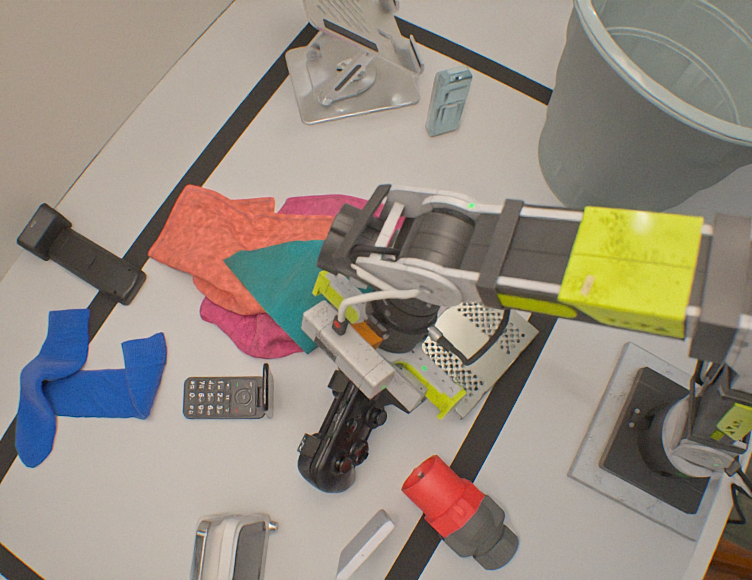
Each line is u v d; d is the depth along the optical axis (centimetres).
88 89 70.8
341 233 45.2
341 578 47.8
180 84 83.8
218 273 67.7
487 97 83.3
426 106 82.5
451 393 50.9
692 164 53.0
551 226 36.1
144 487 64.5
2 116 59.6
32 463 64.2
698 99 70.8
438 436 67.0
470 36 87.3
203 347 70.3
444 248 38.9
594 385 69.1
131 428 66.8
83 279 71.7
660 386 65.9
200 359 69.8
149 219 76.1
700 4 61.9
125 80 76.7
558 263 34.5
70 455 65.5
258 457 66.0
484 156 79.8
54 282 73.0
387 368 45.9
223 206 75.2
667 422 57.9
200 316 71.3
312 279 66.6
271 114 81.8
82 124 73.4
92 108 73.5
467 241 39.6
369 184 78.1
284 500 64.4
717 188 78.8
